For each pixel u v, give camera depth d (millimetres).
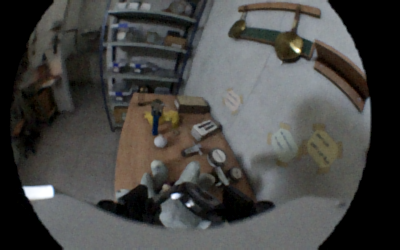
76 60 1307
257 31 285
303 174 162
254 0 234
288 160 226
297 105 212
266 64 309
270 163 292
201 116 641
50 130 645
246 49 392
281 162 250
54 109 776
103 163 895
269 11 200
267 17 226
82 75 1659
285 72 239
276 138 284
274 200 228
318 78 127
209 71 722
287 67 227
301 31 122
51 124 711
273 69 284
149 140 401
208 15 690
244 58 413
